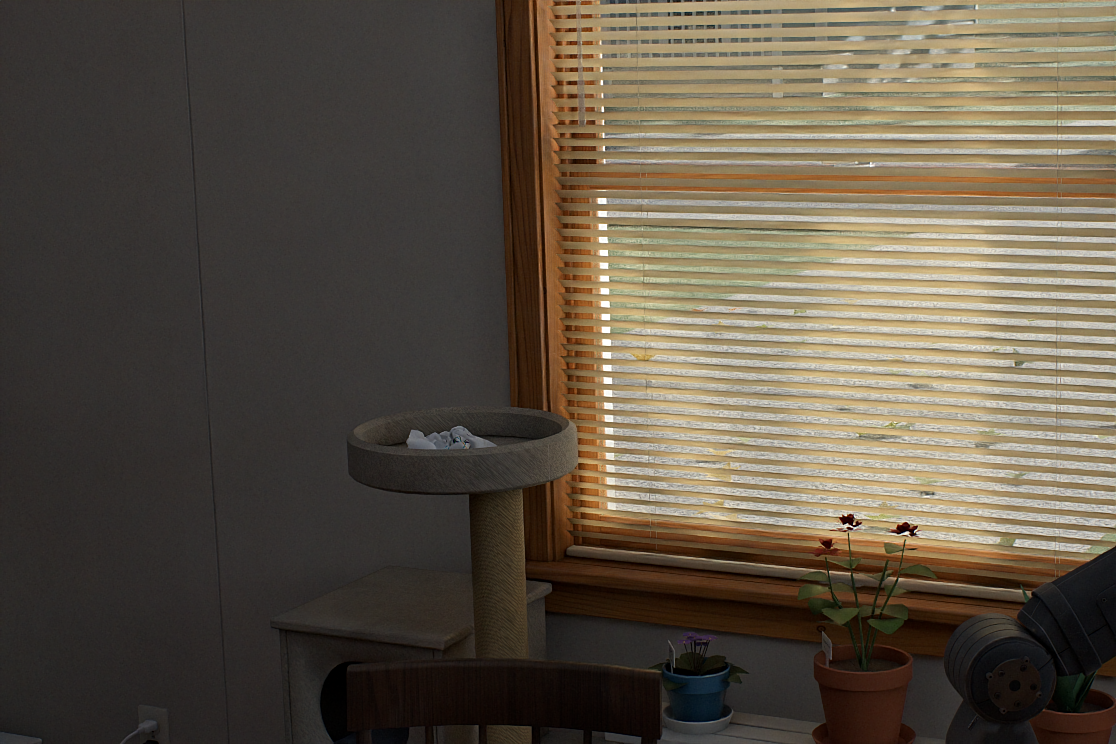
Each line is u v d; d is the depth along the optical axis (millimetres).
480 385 3786
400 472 3304
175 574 4168
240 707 4148
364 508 3941
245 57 3899
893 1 3372
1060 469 3370
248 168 3935
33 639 4363
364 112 3803
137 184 4056
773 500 3604
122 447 4176
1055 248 3326
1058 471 3378
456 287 3776
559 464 3364
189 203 4008
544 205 3673
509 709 2955
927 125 3367
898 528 3263
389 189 3806
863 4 3399
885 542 3382
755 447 3604
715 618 3635
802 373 3548
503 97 3649
